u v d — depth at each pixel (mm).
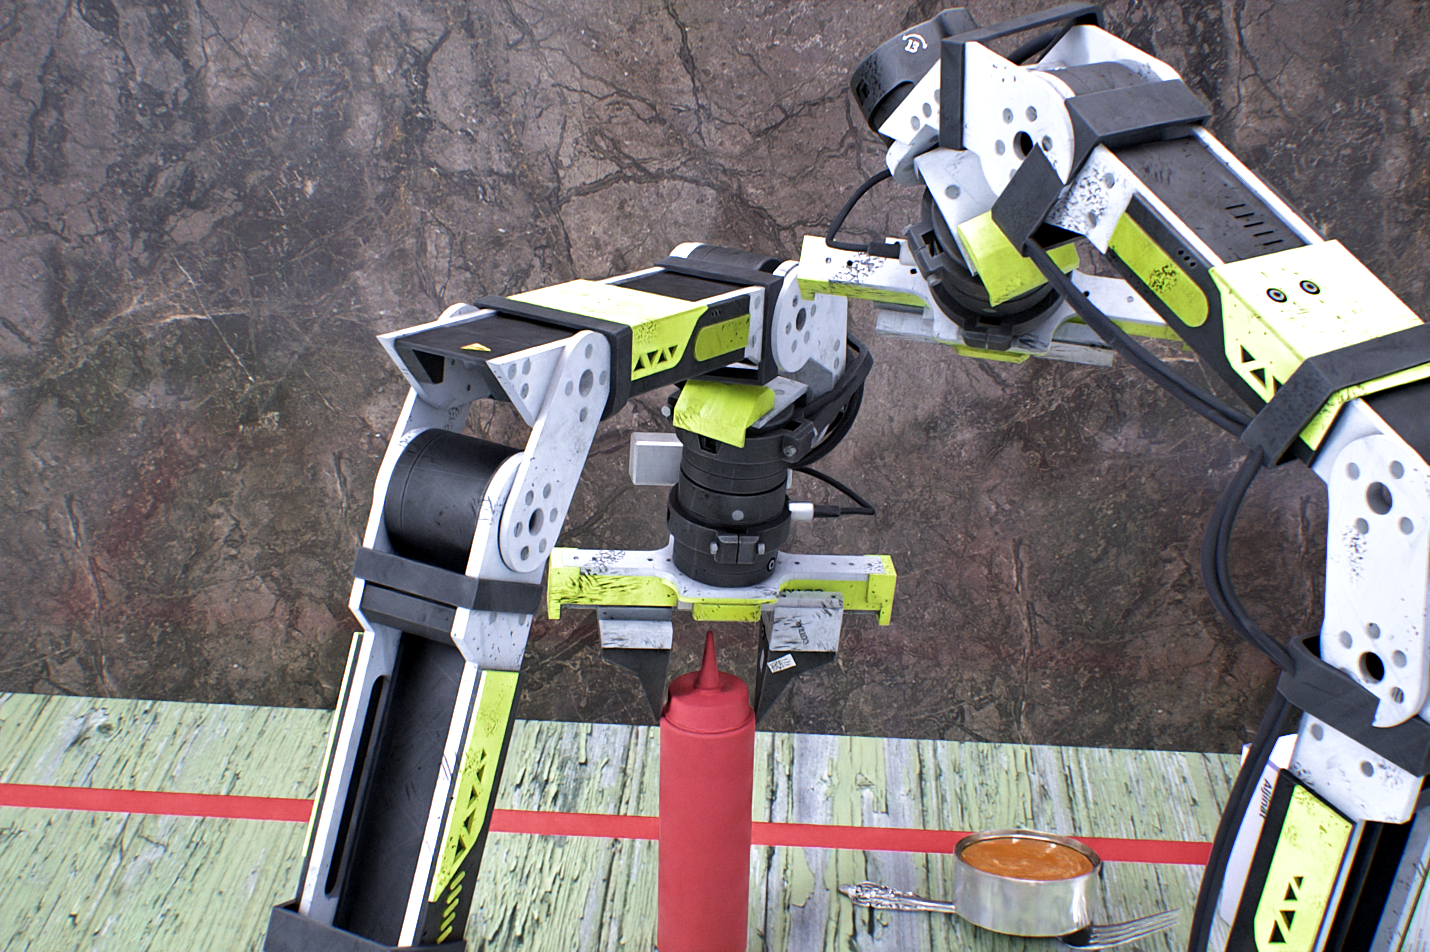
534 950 1350
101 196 1464
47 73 1433
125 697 1608
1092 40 966
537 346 975
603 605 1248
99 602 1579
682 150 1432
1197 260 855
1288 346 826
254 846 1442
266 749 1552
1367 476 809
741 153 1431
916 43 984
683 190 1443
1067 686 1566
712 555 1219
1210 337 858
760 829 1477
